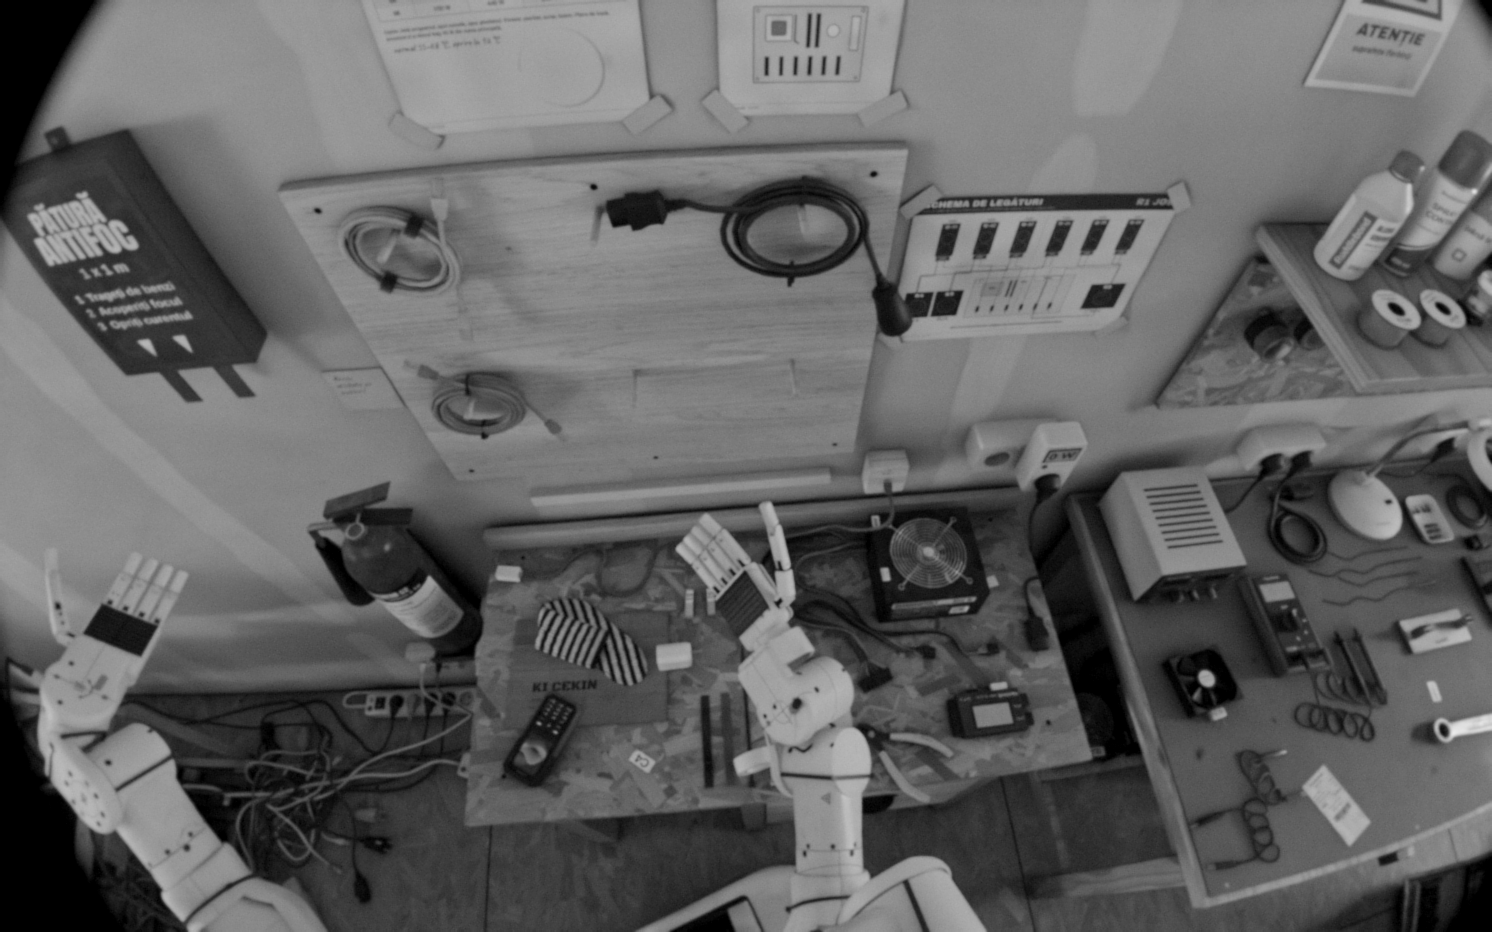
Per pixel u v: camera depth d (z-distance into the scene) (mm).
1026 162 684
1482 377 652
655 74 576
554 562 1161
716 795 969
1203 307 887
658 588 1140
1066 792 1706
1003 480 1207
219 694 1771
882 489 1116
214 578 1217
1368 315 663
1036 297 841
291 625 1418
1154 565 1073
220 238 644
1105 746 1473
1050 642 1104
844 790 797
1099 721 1501
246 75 520
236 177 594
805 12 544
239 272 681
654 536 1183
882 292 731
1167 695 1058
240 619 1374
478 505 1099
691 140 630
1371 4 552
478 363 815
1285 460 1165
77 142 527
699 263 729
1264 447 1129
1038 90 620
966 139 657
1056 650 1097
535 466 1000
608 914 1534
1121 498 1159
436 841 1602
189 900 582
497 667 1060
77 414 815
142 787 599
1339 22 569
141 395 805
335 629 1452
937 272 791
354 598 1122
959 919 525
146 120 530
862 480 1158
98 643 657
